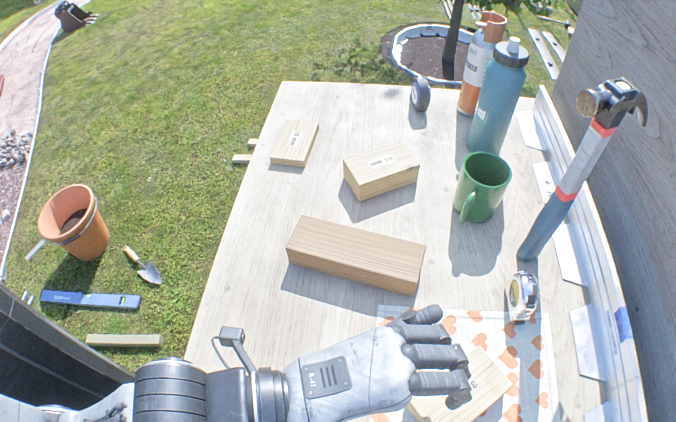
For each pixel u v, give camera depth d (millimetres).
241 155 1950
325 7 3264
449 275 563
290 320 523
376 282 540
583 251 562
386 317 522
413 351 310
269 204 658
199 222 1712
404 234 613
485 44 666
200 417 265
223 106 2288
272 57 2660
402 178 658
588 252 544
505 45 576
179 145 2057
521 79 579
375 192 655
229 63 2634
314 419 278
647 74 462
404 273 517
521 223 622
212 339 377
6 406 290
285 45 2782
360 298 543
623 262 525
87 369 583
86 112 2346
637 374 372
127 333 1355
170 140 2085
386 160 657
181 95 2390
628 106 331
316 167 713
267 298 545
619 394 396
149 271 1533
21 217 1746
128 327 1372
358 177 632
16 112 2592
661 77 428
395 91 870
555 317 510
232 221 636
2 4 5436
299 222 576
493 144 689
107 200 1812
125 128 2184
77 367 557
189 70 2595
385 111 821
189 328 1373
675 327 375
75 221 1512
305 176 699
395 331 330
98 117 2292
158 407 250
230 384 288
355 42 2763
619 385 402
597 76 620
